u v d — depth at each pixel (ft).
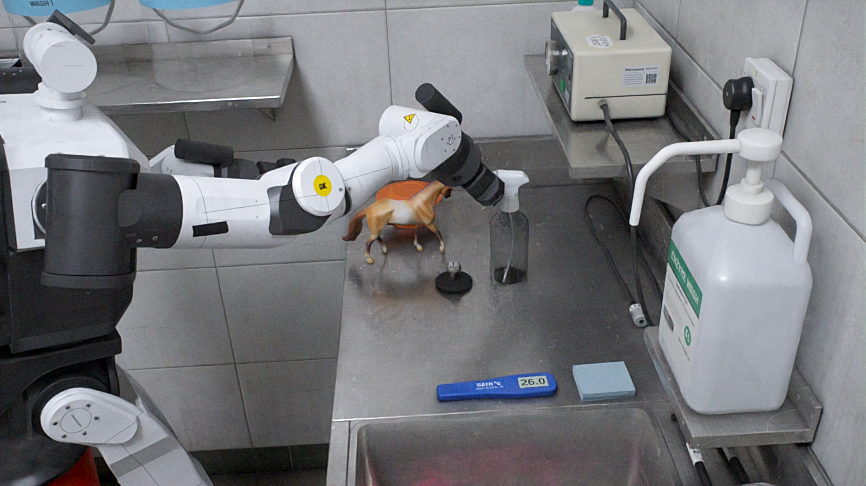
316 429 7.482
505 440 4.238
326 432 7.506
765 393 3.296
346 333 4.784
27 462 6.105
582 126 4.603
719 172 4.206
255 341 6.940
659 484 3.964
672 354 3.529
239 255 6.499
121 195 3.029
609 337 4.667
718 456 3.877
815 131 3.183
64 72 3.350
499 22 5.643
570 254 5.425
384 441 4.204
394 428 4.164
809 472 3.274
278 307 6.772
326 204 3.550
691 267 3.225
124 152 3.416
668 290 3.536
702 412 3.346
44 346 3.709
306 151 6.068
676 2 4.729
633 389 4.216
